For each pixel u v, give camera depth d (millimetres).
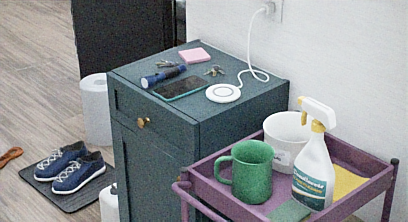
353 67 1645
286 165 1625
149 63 1946
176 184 1512
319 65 1732
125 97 1875
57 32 4343
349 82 1672
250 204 1538
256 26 1869
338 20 1630
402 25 1491
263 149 1557
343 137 1755
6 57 4012
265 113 1819
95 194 2790
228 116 1715
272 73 1878
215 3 1975
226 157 1529
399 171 1646
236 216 1471
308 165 1463
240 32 1932
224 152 1633
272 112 1840
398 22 1496
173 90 1774
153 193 1944
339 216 1466
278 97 1832
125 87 1839
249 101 1750
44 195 2778
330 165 1449
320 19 1675
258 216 1409
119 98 1904
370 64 1600
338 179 1612
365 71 1620
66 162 2896
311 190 1478
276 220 1436
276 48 1837
